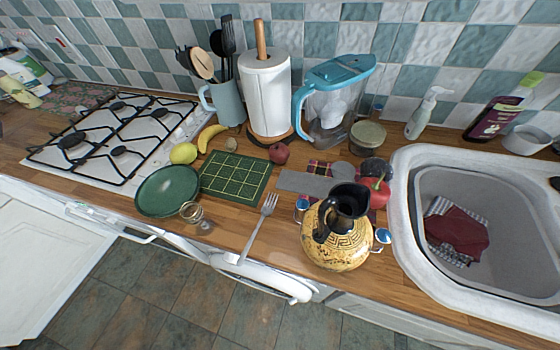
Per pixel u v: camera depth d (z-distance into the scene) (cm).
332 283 42.5
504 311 36.2
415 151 61.4
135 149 72.0
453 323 37.0
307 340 105.9
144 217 55.6
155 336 111.6
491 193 59.7
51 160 71.6
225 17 54.6
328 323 109.6
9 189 89.4
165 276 130.6
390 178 54.7
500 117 54.9
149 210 52.6
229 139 65.8
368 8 51.3
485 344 52.2
